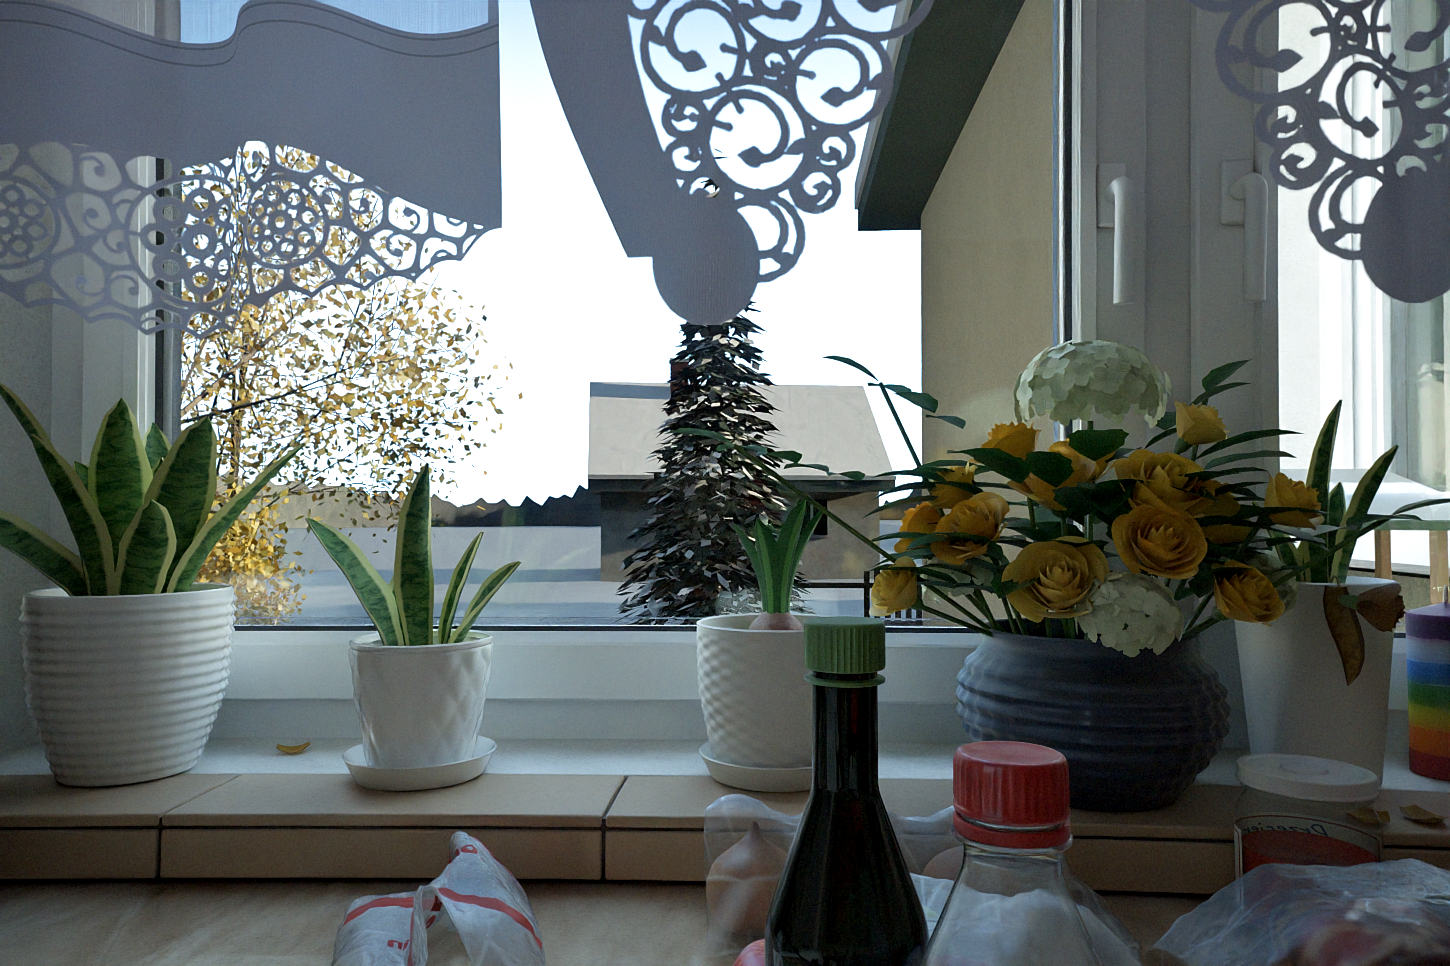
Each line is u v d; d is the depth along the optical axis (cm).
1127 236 97.2
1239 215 100.9
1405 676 100.1
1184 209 104.0
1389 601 75.6
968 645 102.2
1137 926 72.4
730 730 86.4
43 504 107.8
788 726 84.9
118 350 106.9
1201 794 85.9
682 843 79.0
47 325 108.5
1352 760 87.0
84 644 86.3
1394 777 92.2
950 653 102.2
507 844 79.7
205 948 69.3
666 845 79.1
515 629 105.6
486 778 90.3
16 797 86.4
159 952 68.9
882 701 102.4
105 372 106.9
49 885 81.5
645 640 104.0
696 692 103.3
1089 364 82.0
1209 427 82.2
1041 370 85.8
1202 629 83.6
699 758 97.1
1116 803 79.7
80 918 74.9
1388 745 101.8
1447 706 91.2
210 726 95.6
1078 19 102.8
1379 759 88.0
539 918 73.4
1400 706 100.1
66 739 87.4
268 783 89.4
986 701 82.9
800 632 84.6
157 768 90.4
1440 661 91.6
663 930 71.2
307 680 105.2
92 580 91.3
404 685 86.1
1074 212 103.7
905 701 102.3
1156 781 78.4
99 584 91.2
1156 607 72.4
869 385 94.9
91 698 86.6
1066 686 78.3
